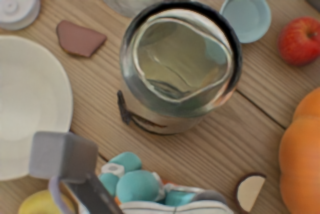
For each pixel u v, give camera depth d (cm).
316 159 39.3
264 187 51.1
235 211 50.4
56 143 14.1
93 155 15.7
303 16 49.9
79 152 14.6
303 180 40.8
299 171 41.2
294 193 42.2
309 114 42.4
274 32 54.4
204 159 51.0
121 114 50.1
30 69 48.6
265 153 51.8
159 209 17.8
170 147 50.8
